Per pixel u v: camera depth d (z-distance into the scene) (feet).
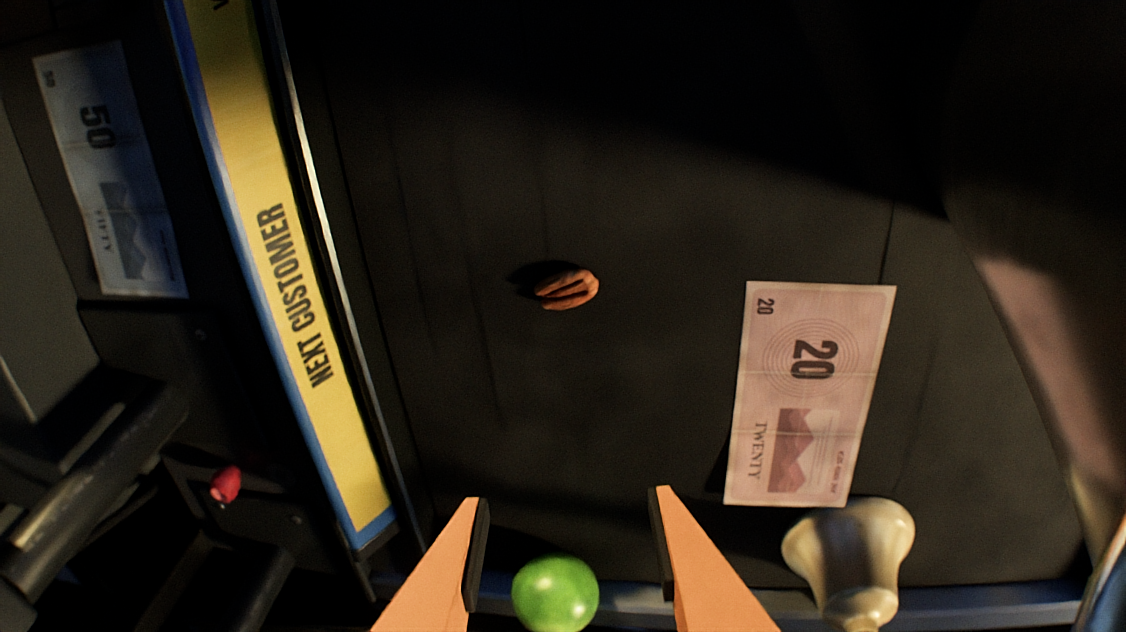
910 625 1.250
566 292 1.008
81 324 1.275
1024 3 0.443
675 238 0.959
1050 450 1.030
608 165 0.920
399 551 1.427
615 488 1.246
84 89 0.993
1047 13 0.400
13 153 1.081
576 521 1.316
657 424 1.146
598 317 1.053
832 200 0.884
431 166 0.968
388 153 0.968
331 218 0.972
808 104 0.824
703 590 0.369
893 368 1.004
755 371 1.051
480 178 0.964
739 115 0.850
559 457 1.228
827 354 1.012
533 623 1.236
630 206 0.946
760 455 1.135
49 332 1.188
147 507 2.226
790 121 0.840
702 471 1.186
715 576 0.381
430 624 0.359
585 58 0.848
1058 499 1.085
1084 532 0.335
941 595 1.255
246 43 0.829
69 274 1.241
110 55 0.951
